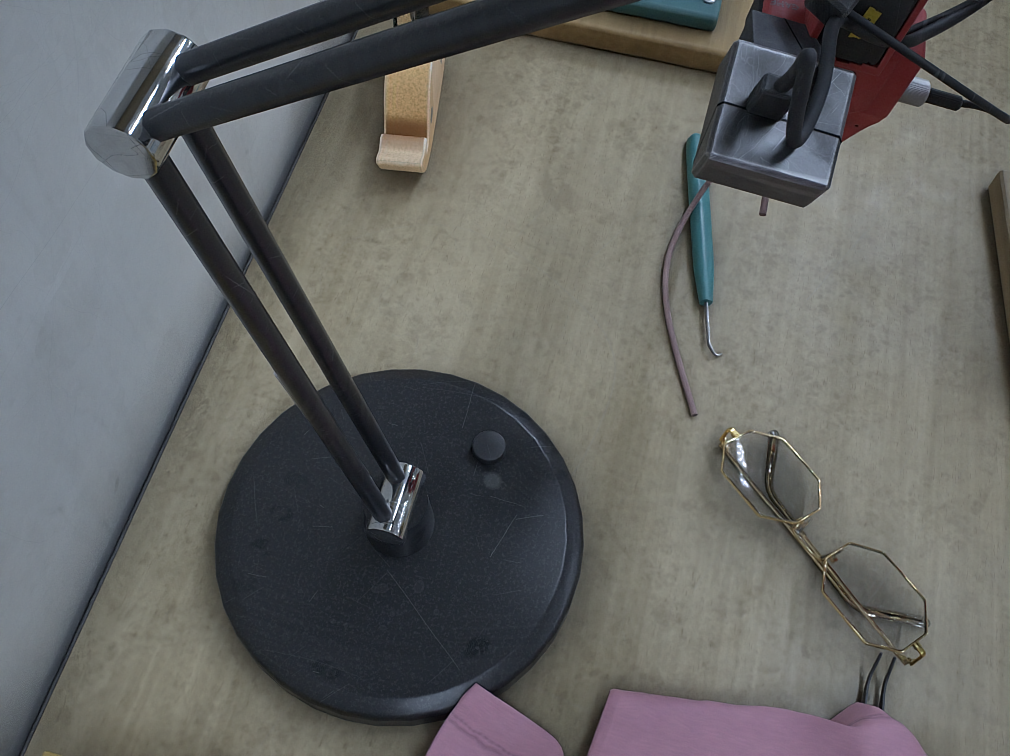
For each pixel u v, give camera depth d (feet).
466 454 1.539
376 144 1.919
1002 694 1.451
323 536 1.466
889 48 1.153
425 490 1.411
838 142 1.053
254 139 1.716
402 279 1.770
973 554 1.554
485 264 1.791
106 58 1.208
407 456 1.532
